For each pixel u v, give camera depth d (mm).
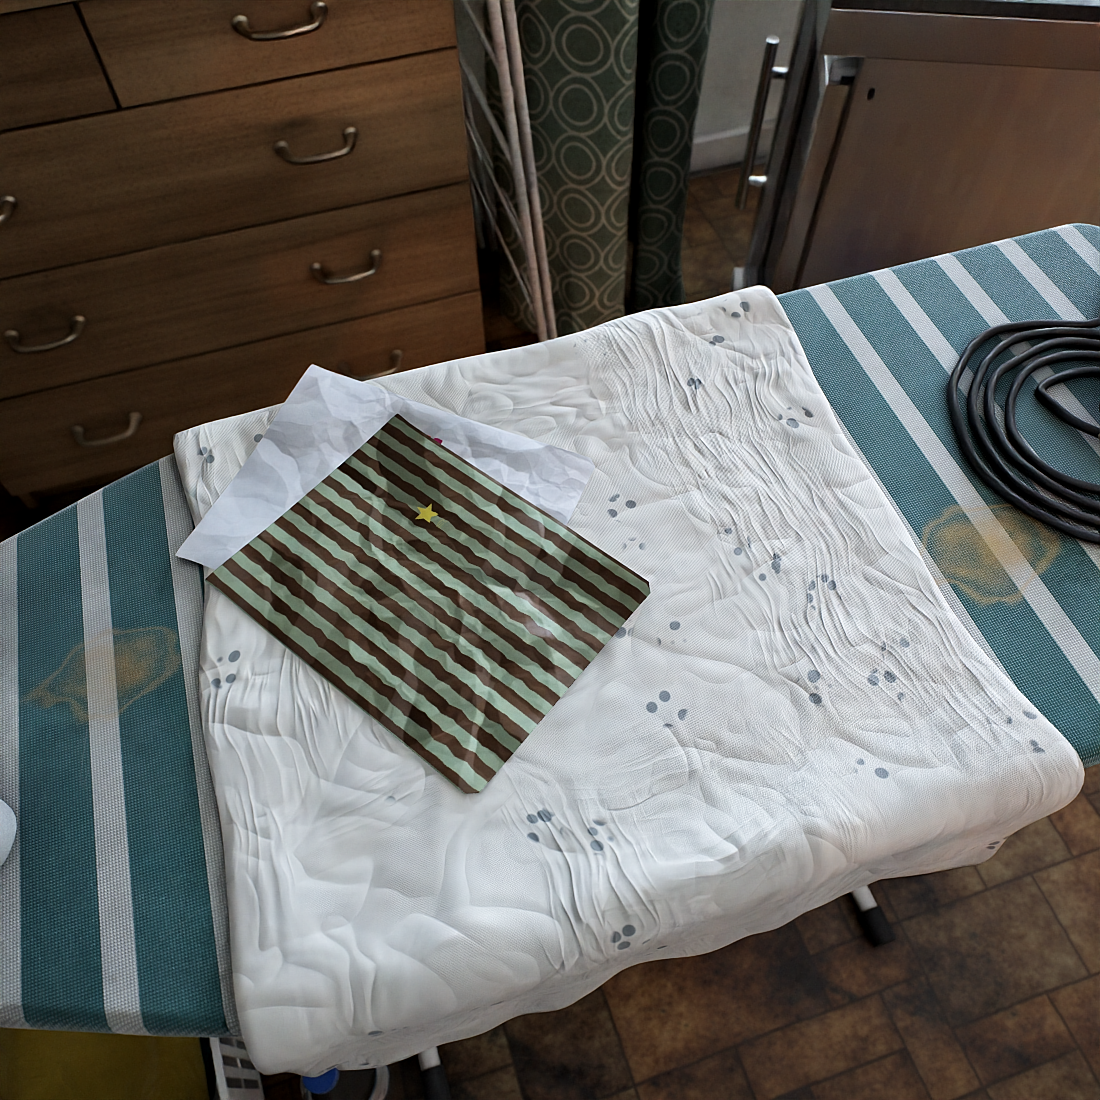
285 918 409
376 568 512
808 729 459
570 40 1283
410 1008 394
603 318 1704
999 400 577
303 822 437
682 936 450
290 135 1221
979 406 574
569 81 1336
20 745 463
